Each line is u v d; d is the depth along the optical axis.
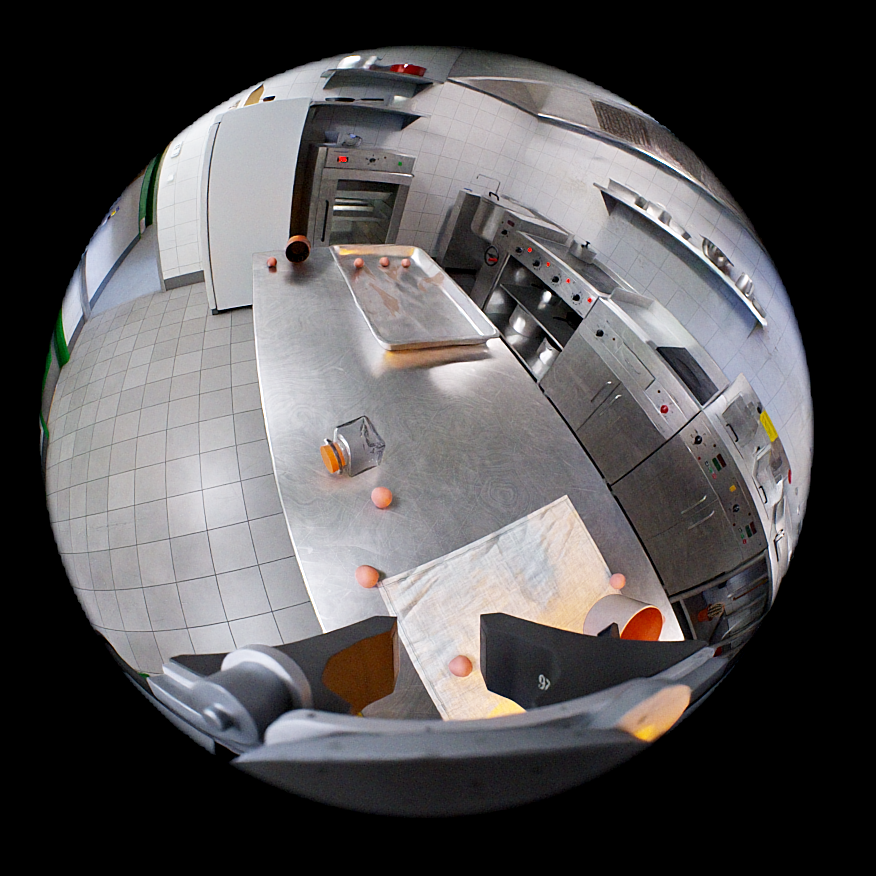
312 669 0.054
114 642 0.535
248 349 1.724
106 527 0.860
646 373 1.290
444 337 0.665
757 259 0.784
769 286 0.780
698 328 1.455
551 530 0.494
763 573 0.968
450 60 1.028
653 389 1.283
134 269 1.961
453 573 0.412
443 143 1.887
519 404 0.663
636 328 1.368
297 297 0.692
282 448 0.455
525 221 1.798
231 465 1.286
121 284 1.787
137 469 1.089
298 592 1.068
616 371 1.458
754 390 1.156
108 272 1.694
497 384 0.682
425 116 1.407
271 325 0.610
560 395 1.860
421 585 0.391
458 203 2.324
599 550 0.495
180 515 1.068
